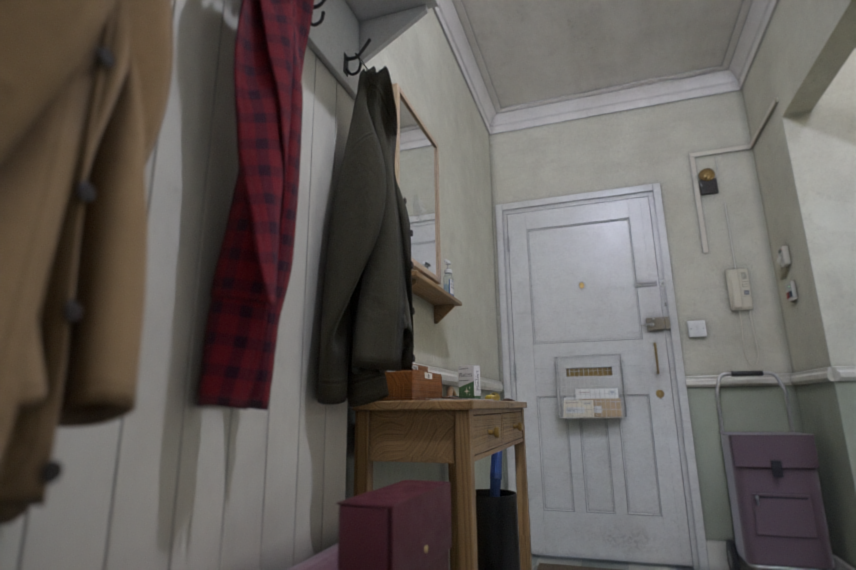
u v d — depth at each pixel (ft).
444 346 6.798
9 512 1.418
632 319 9.631
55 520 1.806
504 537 6.147
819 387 7.535
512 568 6.108
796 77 7.322
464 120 9.175
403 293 3.475
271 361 2.712
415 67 6.680
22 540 1.707
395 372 4.127
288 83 2.764
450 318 7.187
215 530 2.519
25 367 1.183
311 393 3.448
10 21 1.271
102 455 1.996
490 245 10.434
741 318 9.009
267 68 2.741
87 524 1.914
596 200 10.311
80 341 1.454
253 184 2.490
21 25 1.277
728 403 8.789
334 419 3.705
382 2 4.412
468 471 3.673
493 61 9.586
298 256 3.447
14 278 1.222
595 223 10.255
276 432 3.050
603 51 9.343
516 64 9.677
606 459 9.250
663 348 9.315
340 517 2.574
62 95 1.425
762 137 8.962
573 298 10.071
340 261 3.490
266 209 2.482
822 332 7.259
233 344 2.472
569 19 8.558
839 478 7.135
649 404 9.195
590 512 9.124
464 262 8.241
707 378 8.942
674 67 9.806
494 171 11.182
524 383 9.982
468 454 3.700
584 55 9.446
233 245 2.576
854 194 7.441
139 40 2.019
